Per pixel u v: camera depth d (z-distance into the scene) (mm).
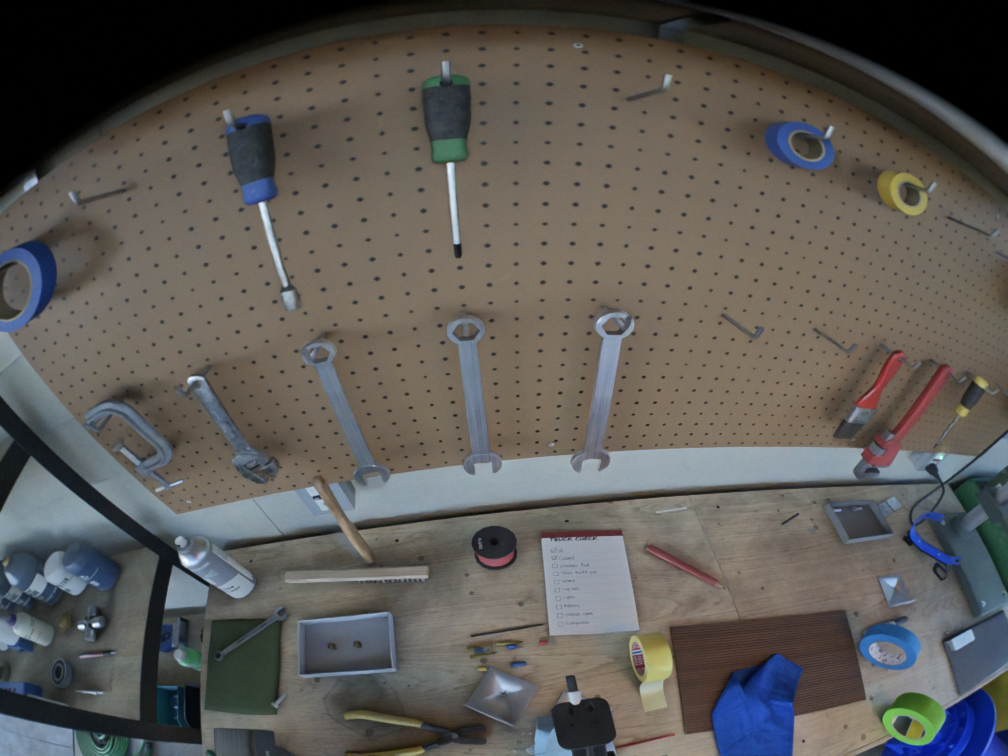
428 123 128
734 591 728
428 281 321
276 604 705
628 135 169
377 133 146
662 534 784
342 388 394
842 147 125
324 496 534
